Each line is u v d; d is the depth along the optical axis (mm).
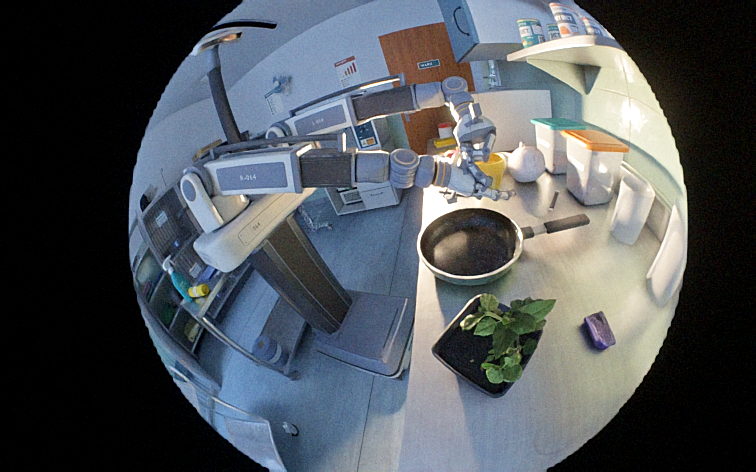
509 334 130
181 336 1136
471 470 102
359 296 1187
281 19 1062
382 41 1683
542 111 635
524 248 363
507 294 299
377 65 1994
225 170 317
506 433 135
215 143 1764
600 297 223
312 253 877
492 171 497
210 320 1460
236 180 335
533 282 299
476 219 451
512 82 971
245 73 1894
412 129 2344
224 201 358
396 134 2551
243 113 2348
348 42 1793
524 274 318
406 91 429
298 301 800
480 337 193
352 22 1608
